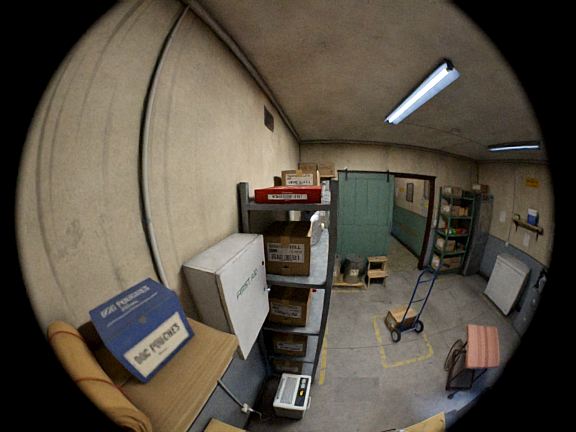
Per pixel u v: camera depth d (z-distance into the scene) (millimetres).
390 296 2286
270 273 929
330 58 681
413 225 3778
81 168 133
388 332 1557
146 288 217
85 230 152
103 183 195
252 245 631
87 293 128
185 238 464
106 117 162
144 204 305
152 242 324
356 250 3088
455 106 712
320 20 377
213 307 445
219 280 412
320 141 2865
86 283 133
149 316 164
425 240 2766
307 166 2766
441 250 2380
